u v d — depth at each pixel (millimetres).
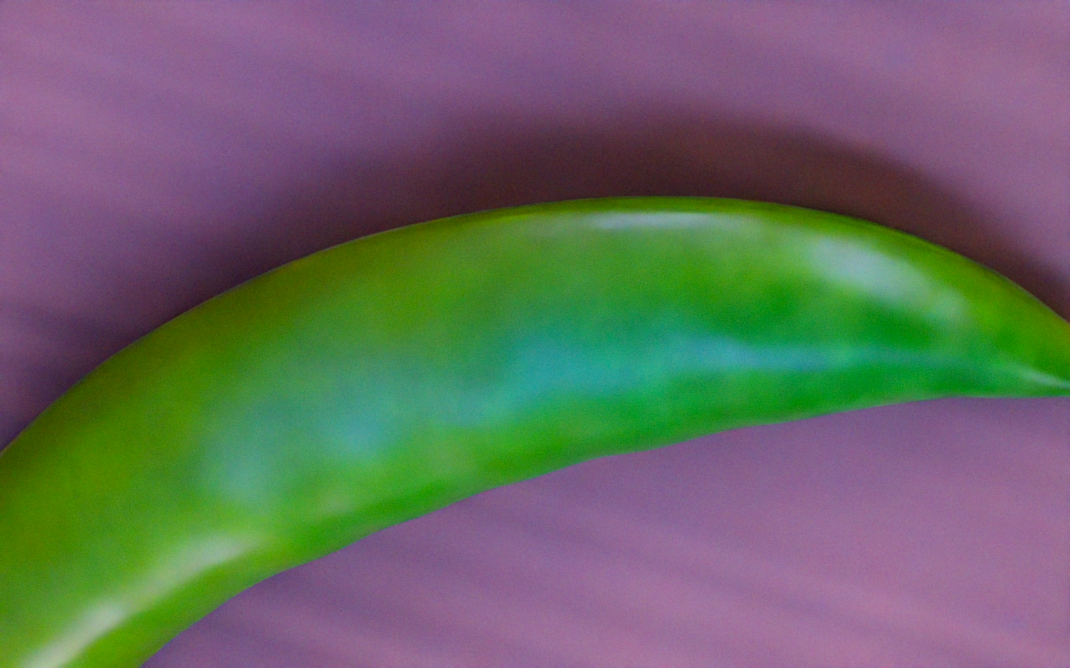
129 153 137
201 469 131
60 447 135
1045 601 139
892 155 129
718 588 143
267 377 129
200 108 135
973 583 139
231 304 130
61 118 137
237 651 152
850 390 125
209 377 130
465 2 129
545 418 127
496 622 147
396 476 129
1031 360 126
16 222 141
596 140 131
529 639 147
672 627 145
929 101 127
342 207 136
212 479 131
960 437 135
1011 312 126
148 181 138
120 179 138
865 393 126
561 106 131
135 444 133
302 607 149
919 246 125
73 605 138
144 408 132
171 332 132
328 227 137
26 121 138
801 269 124
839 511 139
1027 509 137
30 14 135
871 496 138
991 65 125
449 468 129
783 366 124
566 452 128
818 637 143
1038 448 135
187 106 135
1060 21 123
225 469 131
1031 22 124
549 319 125
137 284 141
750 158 130
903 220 130
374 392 127
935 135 128
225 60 134
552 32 129
